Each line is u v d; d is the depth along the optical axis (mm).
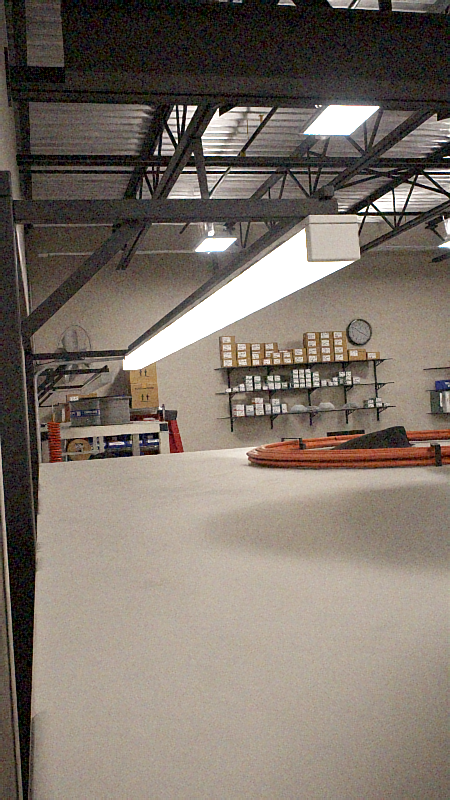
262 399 10100
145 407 9528
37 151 7015
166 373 10136
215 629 180
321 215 1028
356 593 205
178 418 10158
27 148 6872
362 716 126
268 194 8493
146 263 10111
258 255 1259
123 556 280
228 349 10004
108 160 5783
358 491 428
